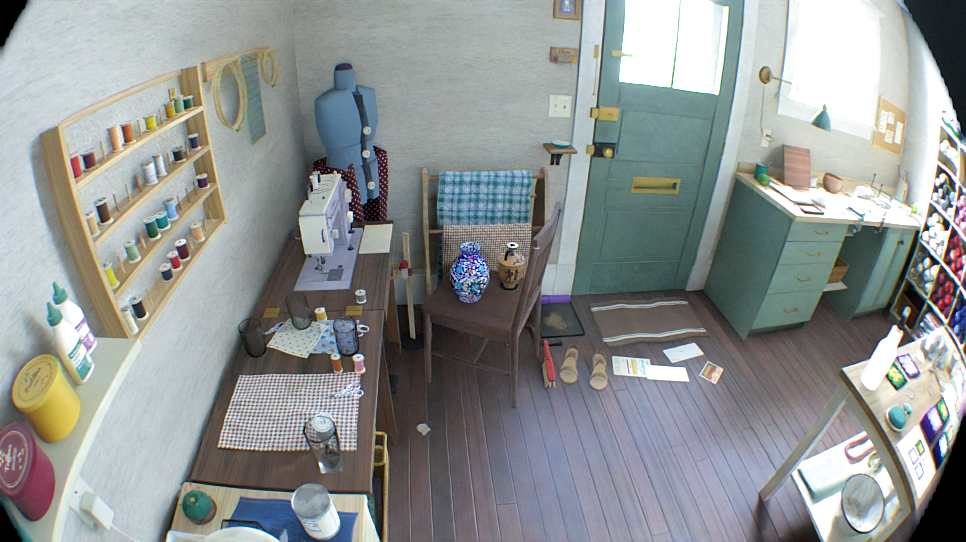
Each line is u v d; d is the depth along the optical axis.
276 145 1.668
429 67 1.953
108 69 0.579
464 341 2.399
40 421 0.331
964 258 1.399
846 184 2.423
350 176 1.857
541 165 2.279
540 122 2.149
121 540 0.530
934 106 1.615
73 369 0.429
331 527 0.720
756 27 1.847
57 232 0.495
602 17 1.843
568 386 2.118
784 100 2.064
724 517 1.433
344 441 0.961
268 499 0.789
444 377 2.170
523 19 1.854
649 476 1.654
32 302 0.427
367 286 1.490
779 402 1.928
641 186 2.413
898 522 0.612
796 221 1.900
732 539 1.338
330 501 0.712
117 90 0.626
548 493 1.618
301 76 1.905
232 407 1.017
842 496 1.075
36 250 0.440
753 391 2.014
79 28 0.446
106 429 0.587
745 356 2.249
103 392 0.442
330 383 1.111
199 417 0.968
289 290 1.462
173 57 0.822
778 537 1.289
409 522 1.507
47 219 0.466
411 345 2.332
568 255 2.579
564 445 1.819
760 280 2.200
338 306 1.393
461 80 2.002
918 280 2.067
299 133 1.997
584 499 1.586
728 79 2.029
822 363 2.139
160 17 0.721
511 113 2.113
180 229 0.940
